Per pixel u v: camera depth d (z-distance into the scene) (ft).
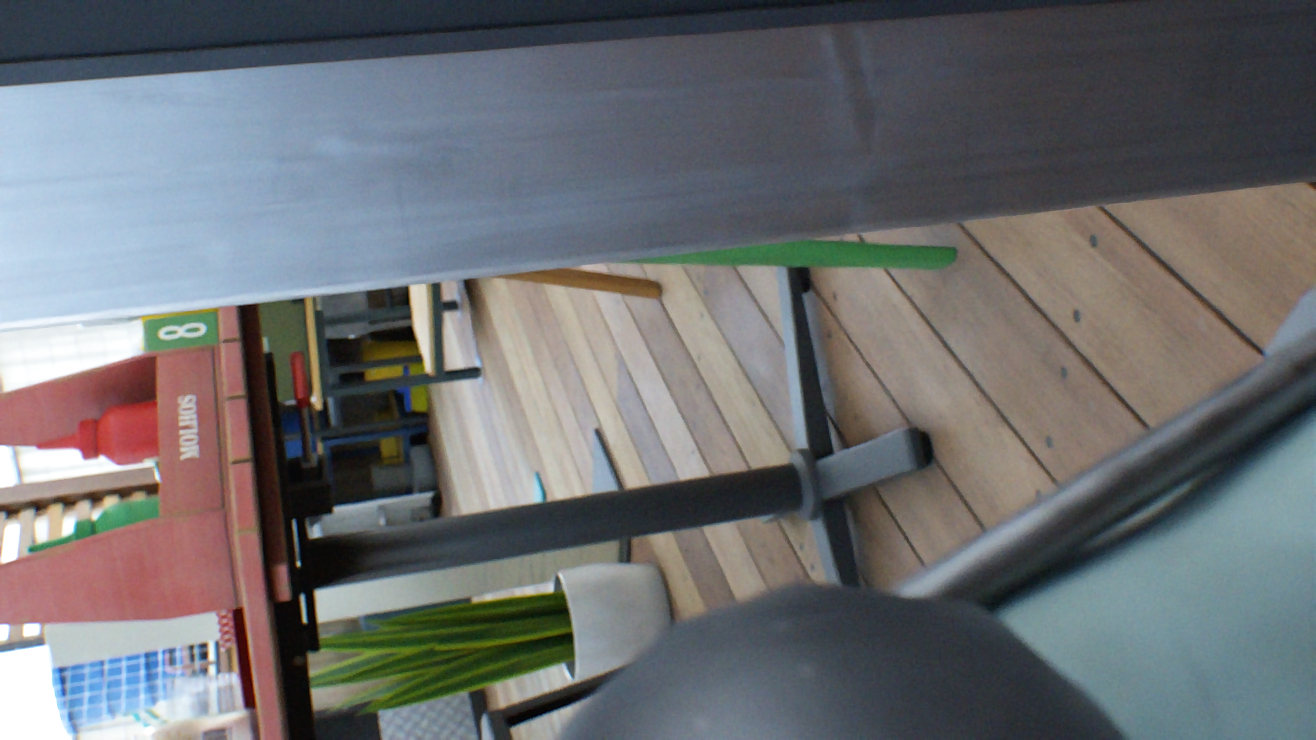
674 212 1.432
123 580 4.541
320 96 1.281
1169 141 1.562
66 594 4.510
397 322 21.901
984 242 4.919
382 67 1.284
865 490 6.146
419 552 5.792
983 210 1.535
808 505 6.193
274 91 1.267
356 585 10.003
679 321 8.587
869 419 6.021
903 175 1.487
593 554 10.461
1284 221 3.484
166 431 4.789
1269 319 3.574
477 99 1.322
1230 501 0.166
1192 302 3.861
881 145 1.464
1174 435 0.169
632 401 9.904
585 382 11.289
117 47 1.212
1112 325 4.235
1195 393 3.891
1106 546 0.167
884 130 1.457
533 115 1.345
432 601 10.258
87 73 1.211
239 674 5.457
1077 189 1.557
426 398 22.537
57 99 1.219
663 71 1.361
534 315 13.068
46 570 4.439
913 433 5.456
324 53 1.259
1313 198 3.381
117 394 5.143
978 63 1.452
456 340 18.463
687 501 6.077
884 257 5.074
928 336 5.410
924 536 5.629
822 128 1.436
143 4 1.203
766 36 1.374
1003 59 1.458
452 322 18.636
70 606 4.539
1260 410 0.172
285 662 5.633
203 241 1.311
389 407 24.364
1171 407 4.002
